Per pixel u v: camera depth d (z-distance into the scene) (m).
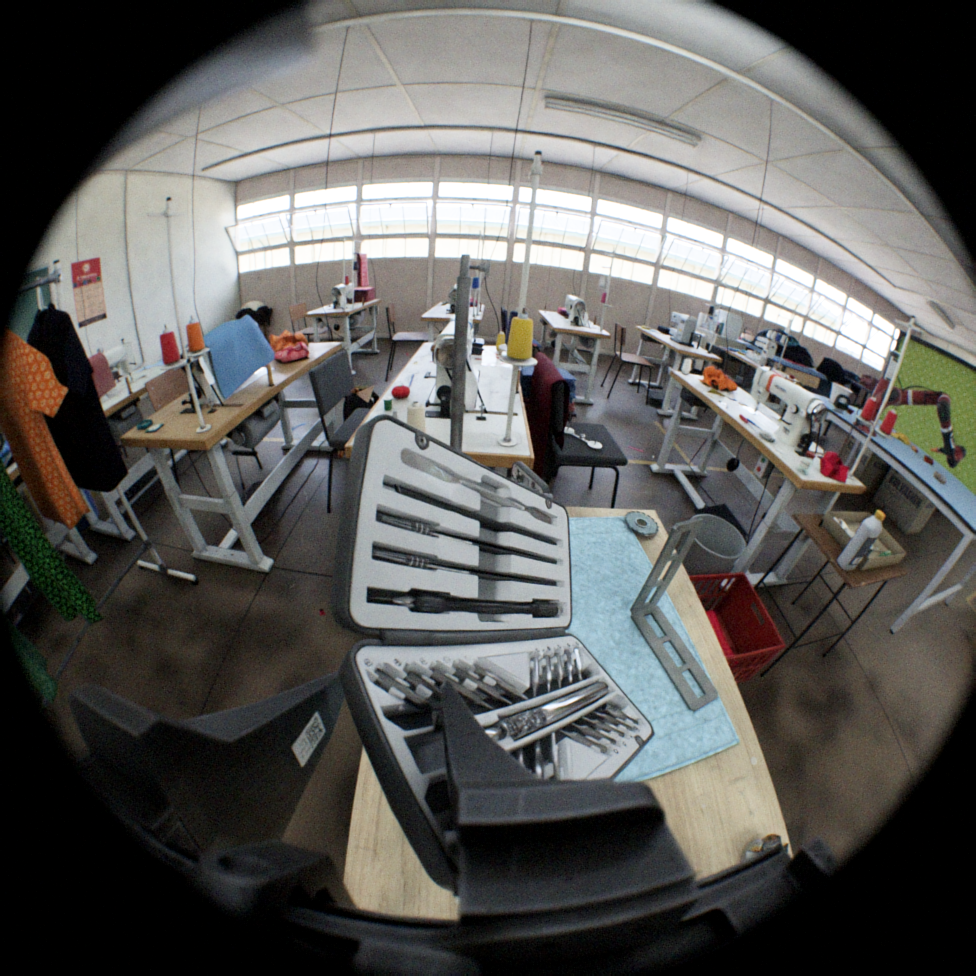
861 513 1.063
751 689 1.094
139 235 2.237
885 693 0.908
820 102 0.799
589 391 3.440
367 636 1.247
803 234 3.599
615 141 2.748
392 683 0.099
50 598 0.518
